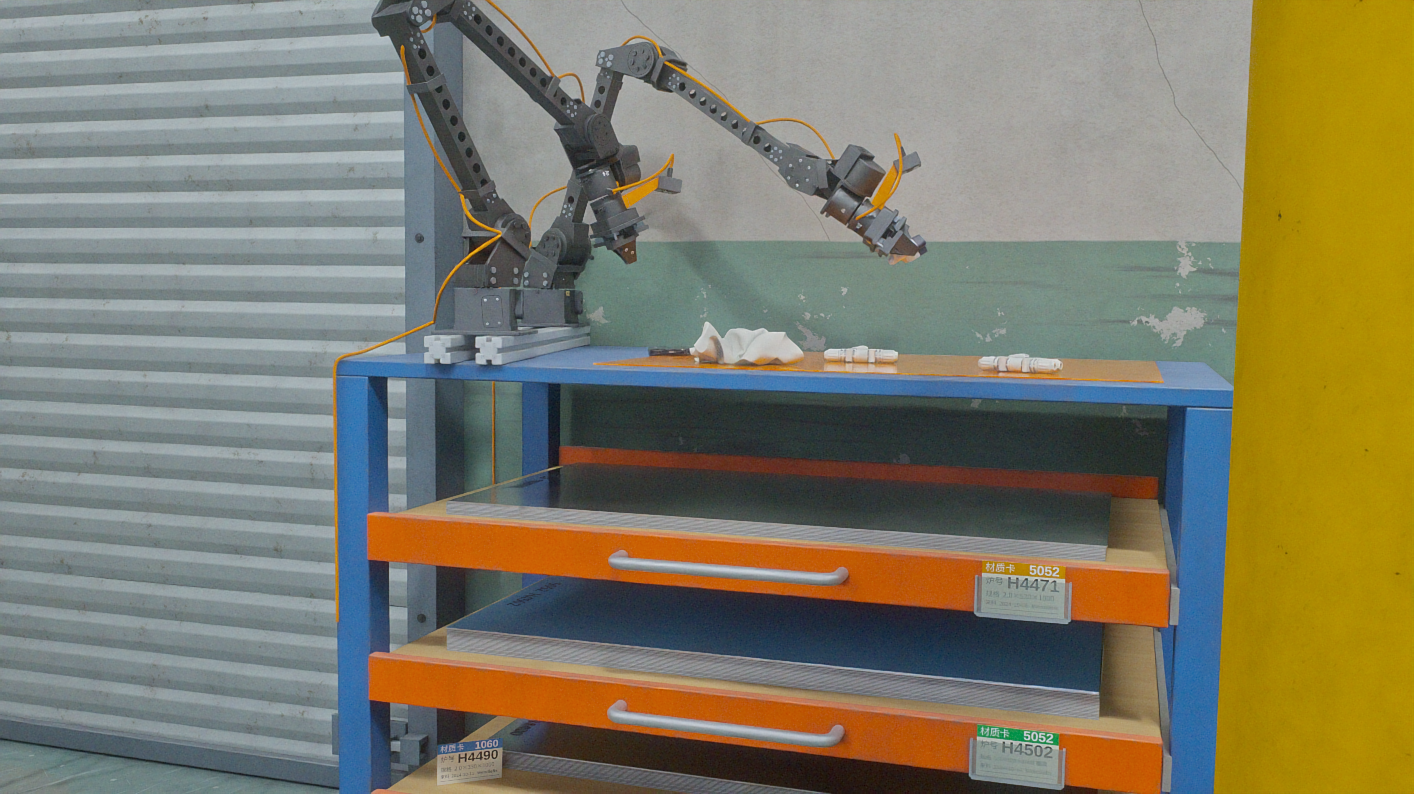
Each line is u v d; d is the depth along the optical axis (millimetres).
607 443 2744
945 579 1733
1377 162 420
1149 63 2362
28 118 3046
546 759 2156
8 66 3046
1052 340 2453
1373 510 427
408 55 1897
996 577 1706
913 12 2482
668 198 2660
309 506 2865
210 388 2933
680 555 1844
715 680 1947
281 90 2829
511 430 2810
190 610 2970
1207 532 1649
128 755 3023
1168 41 2350
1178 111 2354
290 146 2837
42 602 3104
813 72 2549
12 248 3071
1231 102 2326
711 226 2637
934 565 1736
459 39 2755
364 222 2797
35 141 3040
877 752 1780
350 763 2066
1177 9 2341
